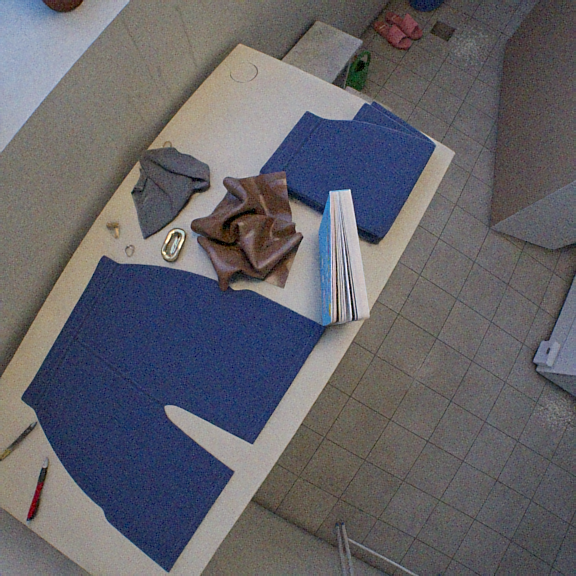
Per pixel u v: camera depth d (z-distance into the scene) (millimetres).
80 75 456
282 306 640
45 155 483
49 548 596
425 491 1282
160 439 605
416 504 1274
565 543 1248
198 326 636
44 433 600
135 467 596
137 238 664
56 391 615
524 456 1299
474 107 1535
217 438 611
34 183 493
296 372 624
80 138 529
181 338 633
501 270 1415
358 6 1295
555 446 1304
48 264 628
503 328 1378
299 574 958
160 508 585
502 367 1355
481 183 1473
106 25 446
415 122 1515
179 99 713
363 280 461
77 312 637
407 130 662
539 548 1245
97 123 544
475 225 1443
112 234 665
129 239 664
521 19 1623
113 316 637
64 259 668
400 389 1343
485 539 1250
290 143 652
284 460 1302
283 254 607
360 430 1320
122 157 663
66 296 647
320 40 1013
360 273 462
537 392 1338
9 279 547
